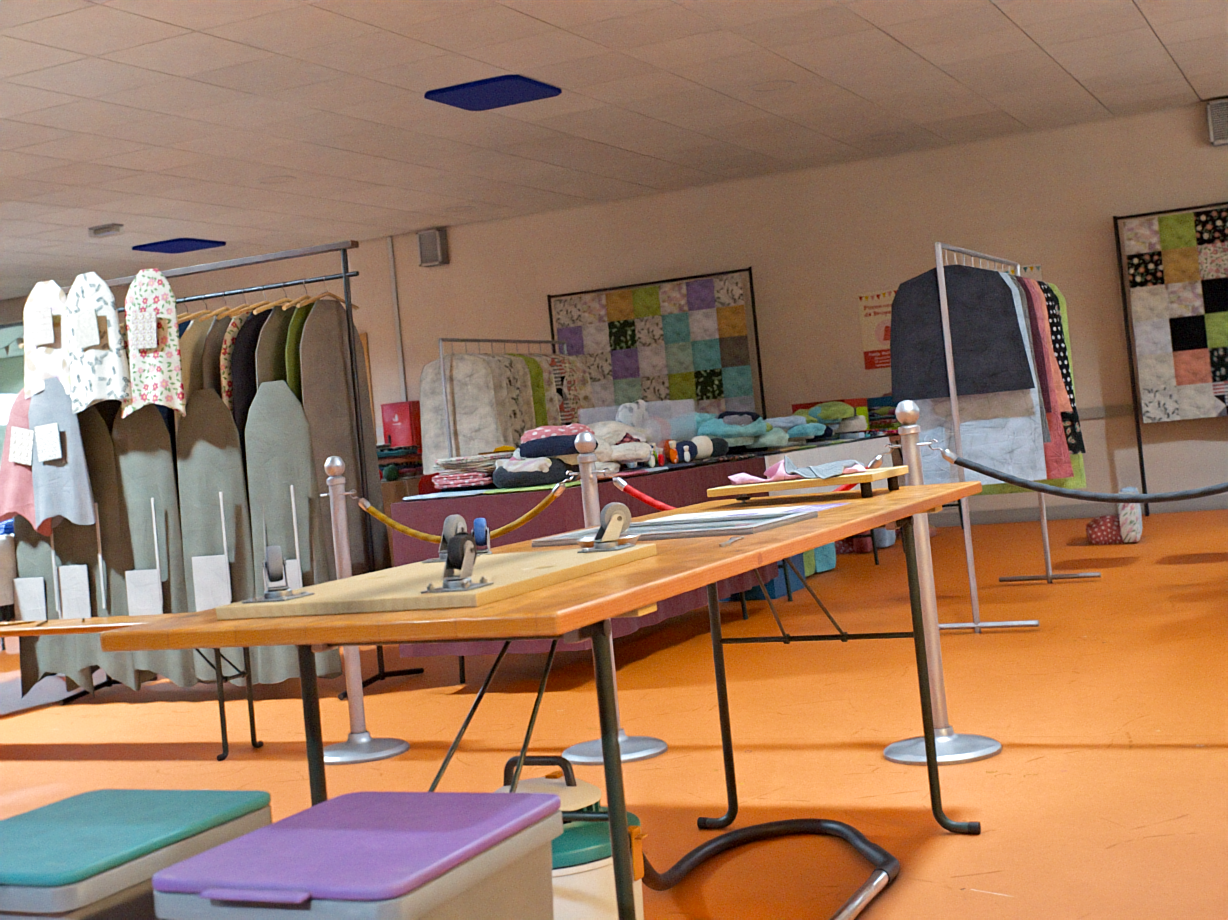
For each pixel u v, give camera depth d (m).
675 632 7.507
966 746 4.314
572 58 8.264
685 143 11.085
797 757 4.520
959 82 9.879
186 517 6.750
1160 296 11.346
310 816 1.802
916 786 4.044
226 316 6.956
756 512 3.429
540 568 2.328
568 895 2.587
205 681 6.776
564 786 2.715
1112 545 9.580
